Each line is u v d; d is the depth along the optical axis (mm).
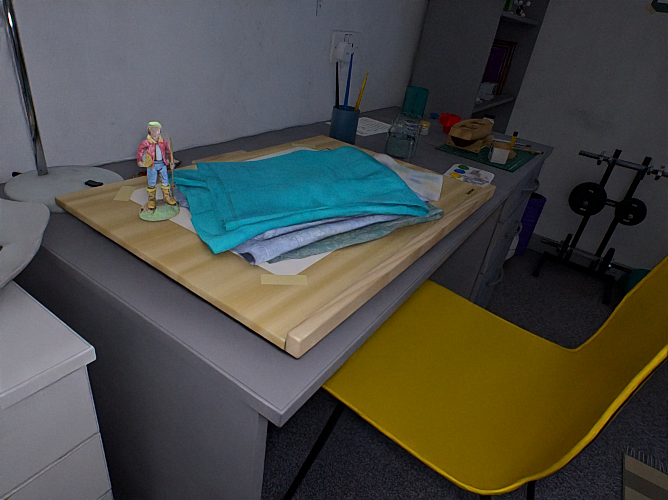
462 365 873
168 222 540
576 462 1239
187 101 899
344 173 701
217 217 536
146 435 566
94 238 557
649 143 1988
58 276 544
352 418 1266
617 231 2186
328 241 542
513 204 1204
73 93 709
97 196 575
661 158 1983
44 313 482
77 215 537
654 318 654
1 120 640
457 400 789
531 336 947
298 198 576
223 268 467
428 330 946
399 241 581
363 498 1062
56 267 538
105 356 550
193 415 466
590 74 2021
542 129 2214
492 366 878
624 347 704
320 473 1104
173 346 426
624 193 2112
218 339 427
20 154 678
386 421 697
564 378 826
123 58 755
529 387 834
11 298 496
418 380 815
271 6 989
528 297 1991
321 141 956
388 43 1492
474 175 998
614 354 730
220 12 883
